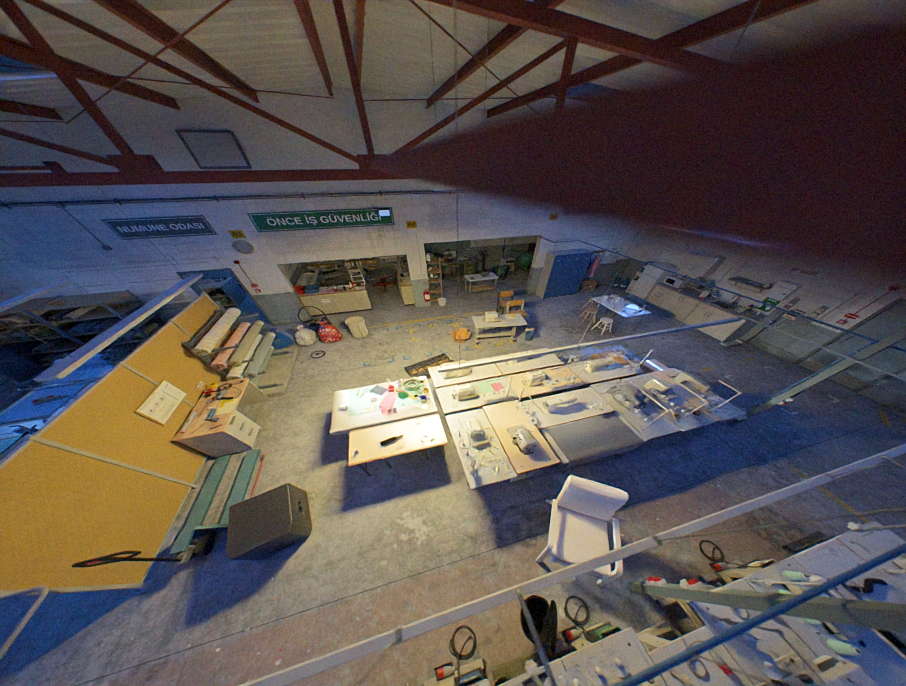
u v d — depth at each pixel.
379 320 7.312
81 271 5.124
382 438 3.426
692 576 2.745
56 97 3.277
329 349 6.179
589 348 6.132
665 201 0.093
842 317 4.843
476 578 2.745
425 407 3.815
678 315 7.092
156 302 2.933
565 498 2.878
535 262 7.735
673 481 3.563
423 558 2.888
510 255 10.417
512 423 3.603
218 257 5.540
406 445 3.338
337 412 3.764
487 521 3.182
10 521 1.970
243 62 2.904
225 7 1.975
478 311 7.712
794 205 0.065
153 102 3.456
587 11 1.855
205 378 4.185
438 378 4.378
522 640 2.386
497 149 0.192
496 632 2.427
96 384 2.724
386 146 4.847
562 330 6.801
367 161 2.015
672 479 3.585
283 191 4.969
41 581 2.040
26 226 4.454
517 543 2.995
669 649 1.910
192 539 3.051
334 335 6.248
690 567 2.806
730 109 0.072
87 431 2.556
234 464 3.815
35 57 2.154
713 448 3.968
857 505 3.297
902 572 2.180
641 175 0.099
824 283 4.942
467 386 3.886
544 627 2.329
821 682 1.473
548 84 3.273
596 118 0.110
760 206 0.071
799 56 0.059
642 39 1.873
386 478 3.627
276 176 1.938
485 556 2.898
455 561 2.866
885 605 1.079
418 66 3.120
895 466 3.713
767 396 4.837
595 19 1.934
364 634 2.423
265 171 1.901
